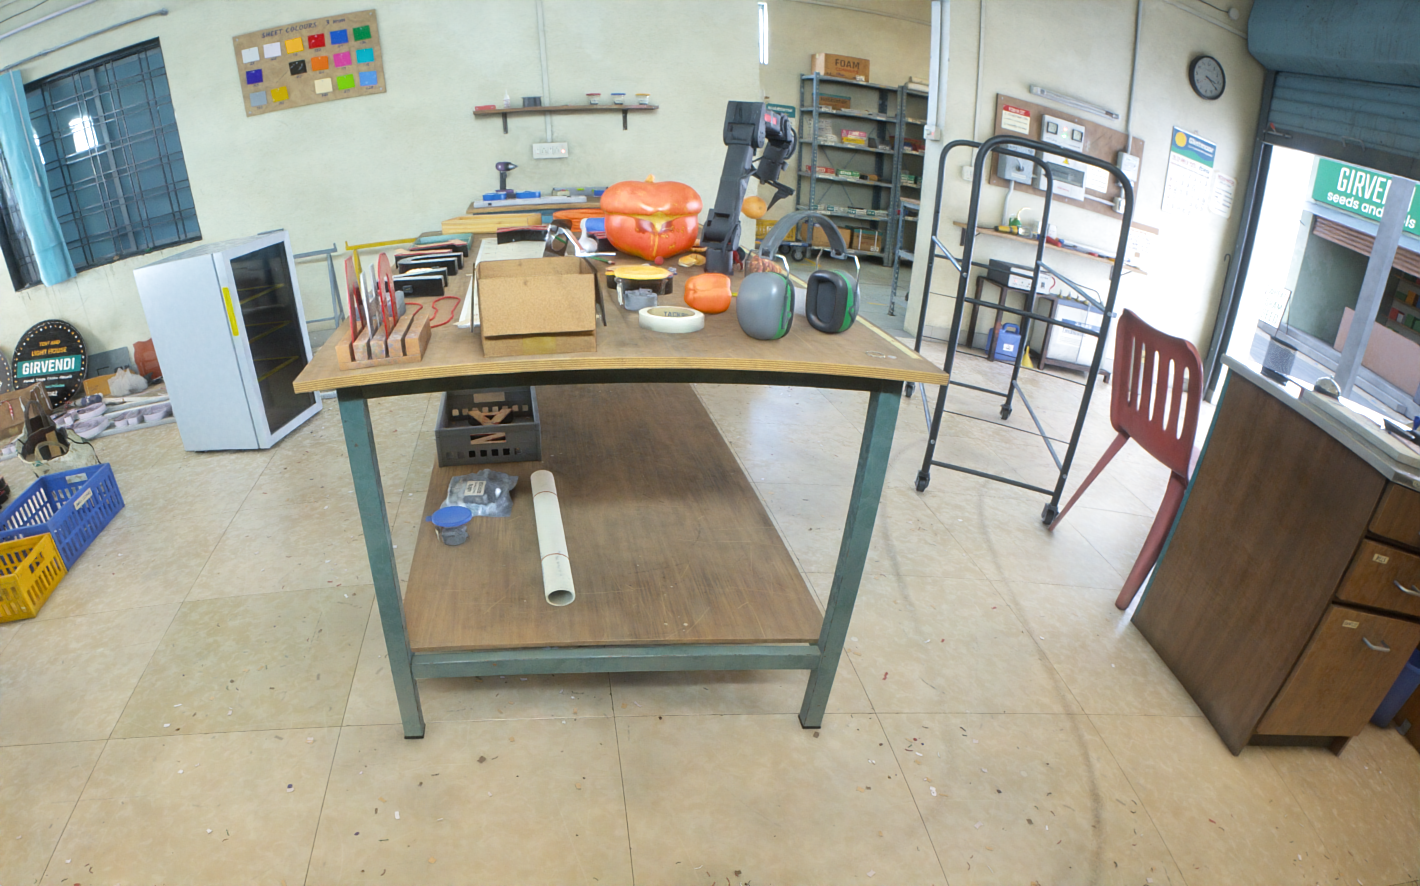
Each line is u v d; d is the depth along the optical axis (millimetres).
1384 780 1231
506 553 1736
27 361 4018
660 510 1832
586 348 998
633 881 1343
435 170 3342
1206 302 3014
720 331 1070
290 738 1685
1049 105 2454
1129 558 1986
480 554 1743
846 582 1282
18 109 2803
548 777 1531
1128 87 2174
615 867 1367
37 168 3140
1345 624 1008
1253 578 1232
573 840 1418
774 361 957
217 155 3239
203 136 3146
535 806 1483
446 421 2309
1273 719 1242
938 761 1460
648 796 1473
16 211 3418
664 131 3086
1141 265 3006
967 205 3077
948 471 2419
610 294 1296
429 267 1547
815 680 1464
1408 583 881
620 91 2940
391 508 2419
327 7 2615
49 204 3340
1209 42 1715
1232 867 1169
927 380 940
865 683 1643
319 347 4129
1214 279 2874
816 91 4605
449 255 1589
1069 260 3146
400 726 1676
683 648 1458
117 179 3407
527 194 3070
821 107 4766
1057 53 2188
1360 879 1067
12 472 3357
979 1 2106
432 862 1413
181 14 2572
